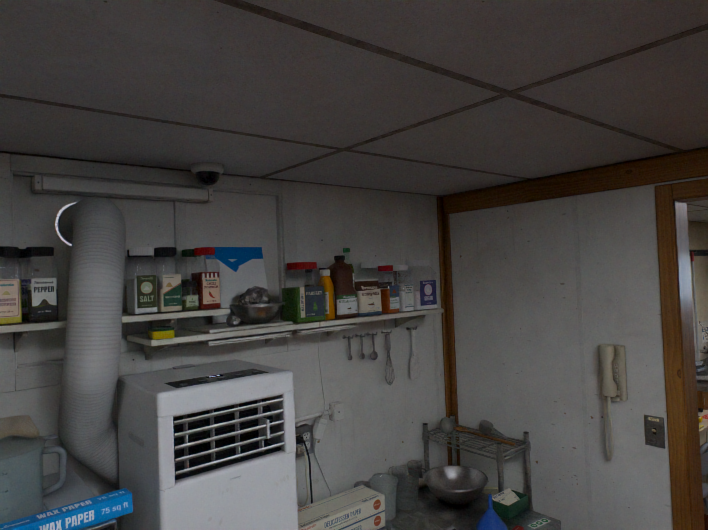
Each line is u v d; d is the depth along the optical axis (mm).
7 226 1519
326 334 2253
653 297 1981
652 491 1993
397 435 2495
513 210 2443
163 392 1234
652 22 864
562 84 1145
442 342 2731
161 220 1846
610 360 2041
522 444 2423
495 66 1026
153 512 1249
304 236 2203
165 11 766
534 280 2365
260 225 2100
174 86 1049
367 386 2388
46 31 806
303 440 2039
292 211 2153
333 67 995
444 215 2748
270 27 830
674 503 1924
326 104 1200
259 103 1173
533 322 2371
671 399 1927
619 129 1545
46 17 766
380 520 1978
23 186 1583
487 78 1092
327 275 2022
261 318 1807
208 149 1569
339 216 2328
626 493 2067
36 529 1128
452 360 2720
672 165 1908
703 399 3910
